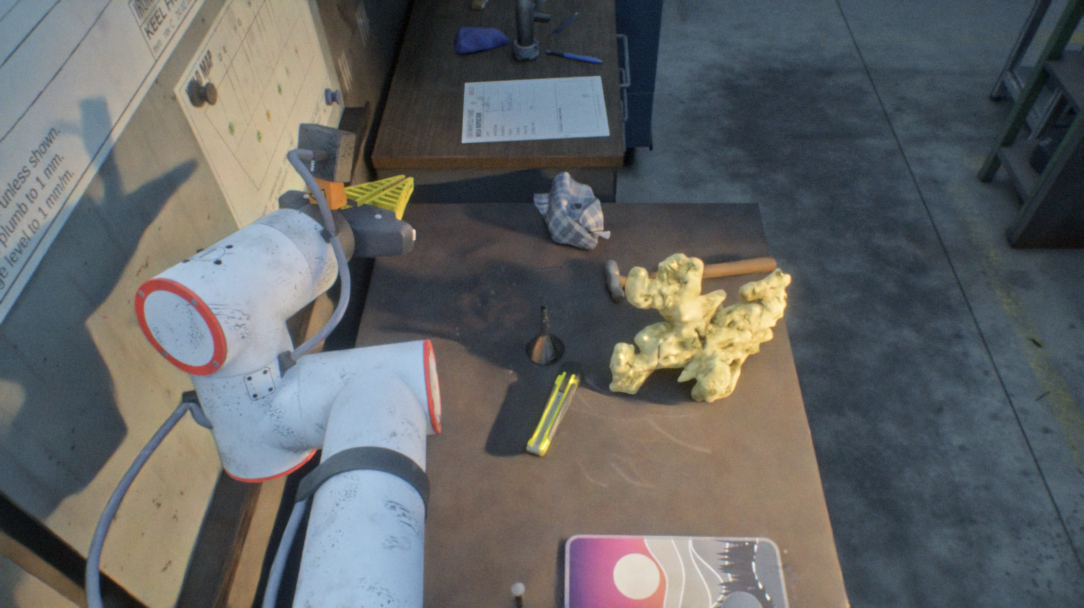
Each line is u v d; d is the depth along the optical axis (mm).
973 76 3145
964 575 1826
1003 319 2322
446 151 1501
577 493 1073
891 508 1942
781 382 1183
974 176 2747
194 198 789
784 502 1054
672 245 1383
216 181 837
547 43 1743
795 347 2280
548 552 1020
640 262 1358
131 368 678
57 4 578
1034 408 2117
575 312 1288
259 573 1024
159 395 724
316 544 458
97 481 631
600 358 1224
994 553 1858
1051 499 1948
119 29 657
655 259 1361
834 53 3289
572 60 1695
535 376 1206
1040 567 1832
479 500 1072
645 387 1185
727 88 3149
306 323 993
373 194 738
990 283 2417
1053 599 1783
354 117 1280
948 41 3319
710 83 3176
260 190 951
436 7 1866
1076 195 2326
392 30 1747
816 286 2433
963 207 2645
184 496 771
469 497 1075
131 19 674
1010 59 2892
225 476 851
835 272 2469
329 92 1194
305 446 608
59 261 583
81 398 610
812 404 2150
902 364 2228
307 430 594
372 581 428
